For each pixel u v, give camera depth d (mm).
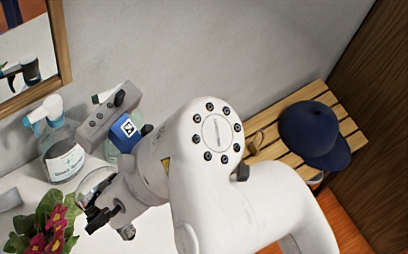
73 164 1014
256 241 455
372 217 1844
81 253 1025
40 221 918
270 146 1545
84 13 797
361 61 1546
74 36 830
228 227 435
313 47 1431
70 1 759
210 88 1281
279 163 480
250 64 1293
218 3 982
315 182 1673
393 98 1500
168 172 464
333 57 1588
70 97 970
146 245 1030
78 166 1041
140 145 527
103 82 989
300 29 1285
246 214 443
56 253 895
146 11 879
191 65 1127
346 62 1605
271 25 1179
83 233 1037
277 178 464
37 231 901
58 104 840
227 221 435
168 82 1134
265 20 1143
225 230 434
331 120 1443
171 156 454
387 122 1565
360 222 1923
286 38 1283
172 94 1193
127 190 565
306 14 1233
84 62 903
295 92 1599
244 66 1284
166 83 1133
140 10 868
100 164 1081
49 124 880
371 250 1934
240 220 440
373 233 1882
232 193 446
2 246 1028
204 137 436
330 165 1511
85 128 538
